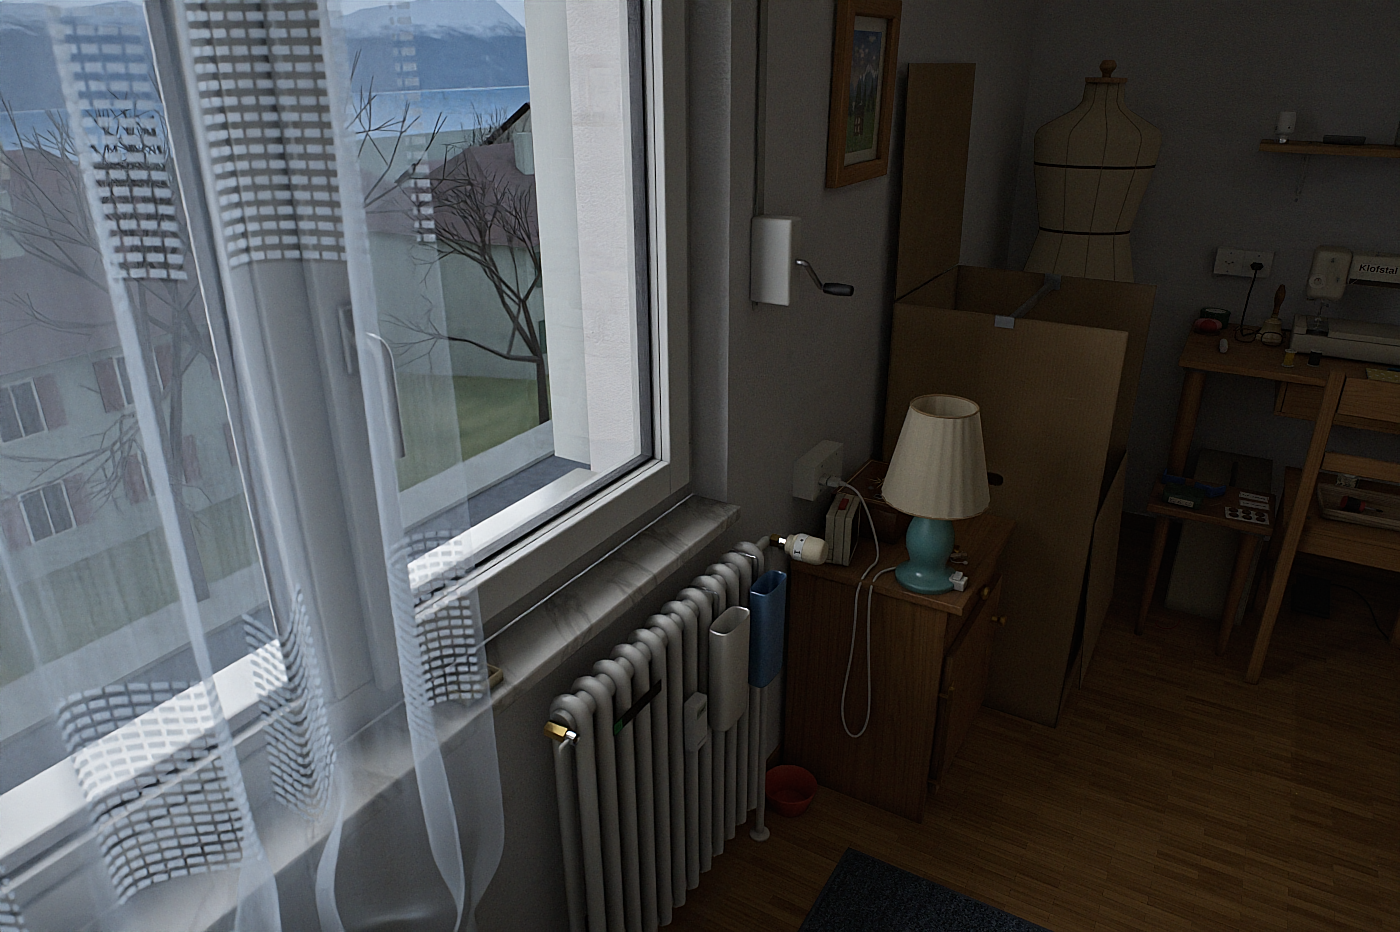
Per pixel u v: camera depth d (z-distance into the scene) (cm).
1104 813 200.2
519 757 125.7
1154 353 299.1
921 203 212.8
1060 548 209.5
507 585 124.0
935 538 175.1
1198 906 177.3
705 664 149.2
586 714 120.7
